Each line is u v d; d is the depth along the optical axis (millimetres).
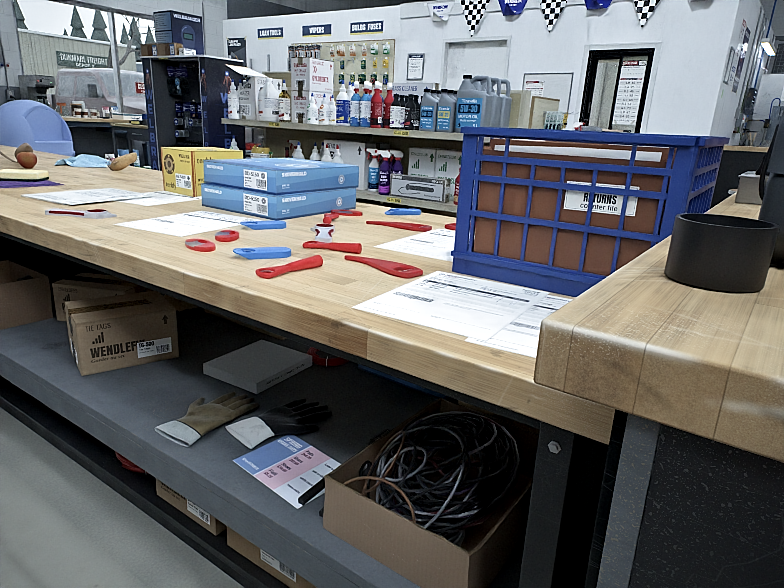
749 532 316
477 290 953
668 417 318
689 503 331
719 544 326
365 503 909
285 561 1003
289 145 4537
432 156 3517
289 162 1707
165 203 1666
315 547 944
